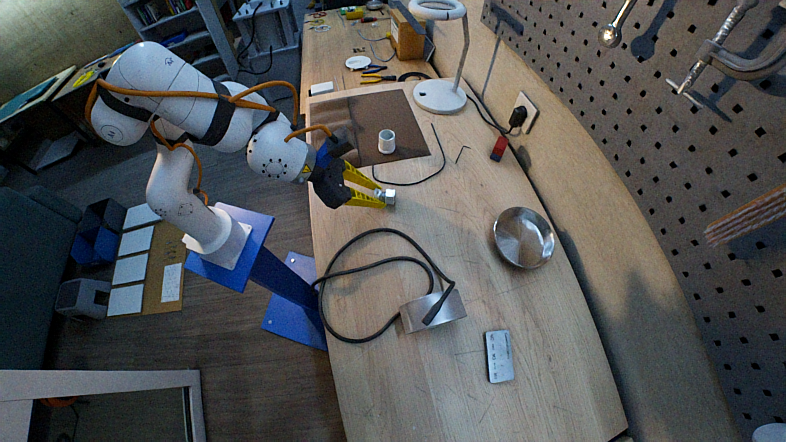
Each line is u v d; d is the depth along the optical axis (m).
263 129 0.372
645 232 0.346
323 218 0.597
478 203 0.620
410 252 0.560
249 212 0.663
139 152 1.950
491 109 0.782
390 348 0.465
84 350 1.072
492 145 0.715
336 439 1.020
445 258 0.554
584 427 0.370
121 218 1.554
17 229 0.890
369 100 0.803
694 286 0.250
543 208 0.617
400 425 0.394
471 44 0.775
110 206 1.451
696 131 0.221
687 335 0.268
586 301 0.516
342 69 1.107
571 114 0.466
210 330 1.247
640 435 0.336
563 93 0.453
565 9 0.366
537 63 0.498
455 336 0.475
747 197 0.173
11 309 0.777
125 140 0.246
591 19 0.324
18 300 0.829
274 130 0.376
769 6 0.107
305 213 1.626
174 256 1.443
